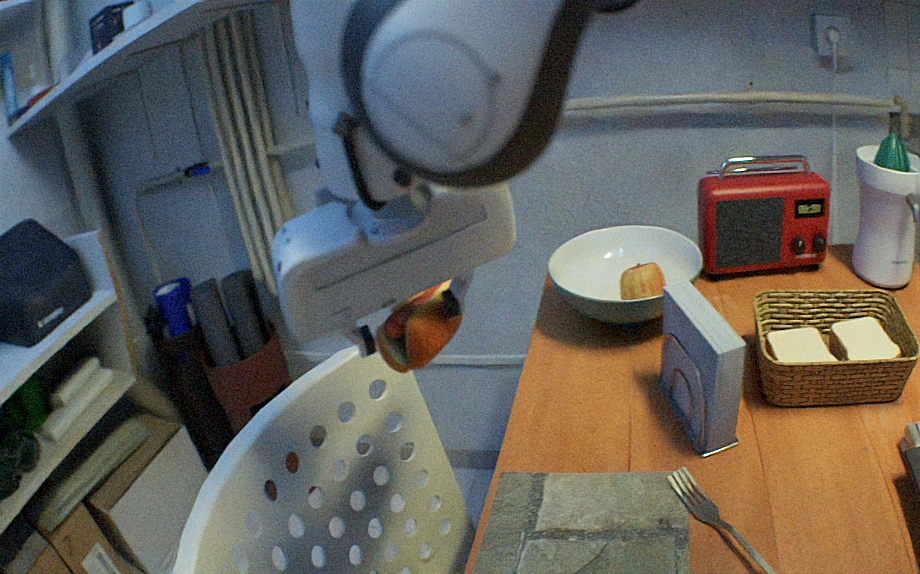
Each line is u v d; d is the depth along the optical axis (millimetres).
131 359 1316
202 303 1365
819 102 911
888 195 633
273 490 1559
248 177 1389
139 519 1287
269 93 1305
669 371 631
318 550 1403
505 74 185
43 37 1270
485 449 1594
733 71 996
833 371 501
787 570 371
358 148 314
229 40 1198
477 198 402
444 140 199
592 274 884
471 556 488
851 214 1023
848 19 852
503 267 1332
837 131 963
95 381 1232
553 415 656
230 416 1445
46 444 1034
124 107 1459
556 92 196
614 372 705
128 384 1309
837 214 1036
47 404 1180
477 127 195
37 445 979
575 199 1214
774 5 906
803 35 909
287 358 1651
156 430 1527
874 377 482
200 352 1530
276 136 1351
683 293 591
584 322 829
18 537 951
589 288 863
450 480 763
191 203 1528
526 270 1319
